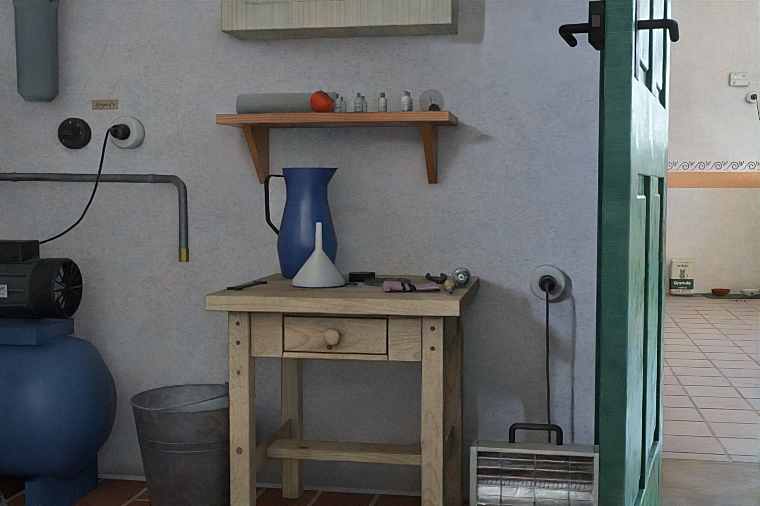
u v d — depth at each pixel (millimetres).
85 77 2470
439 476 1893
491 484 2010
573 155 2264
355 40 2339
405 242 2350
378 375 2384
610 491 1407
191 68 2418
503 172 2296
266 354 1951
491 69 2285
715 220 6872
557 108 2264
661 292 2098
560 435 1988
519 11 2264
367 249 2368
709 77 6815
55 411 2155
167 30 2422
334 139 2364
